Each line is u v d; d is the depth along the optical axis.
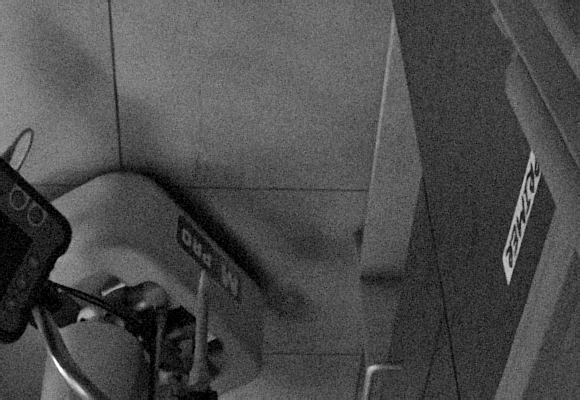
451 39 0.906
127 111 1.616
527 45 0.086
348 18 1.507
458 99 0.875
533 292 0.617
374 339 1.637
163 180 1.720
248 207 1.769
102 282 1.716
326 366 2.086
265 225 1.800
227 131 1.651
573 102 0.077
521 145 0.673
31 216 1.327
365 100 1.614
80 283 1.717
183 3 1.481
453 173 0.892
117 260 1.580
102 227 1.579
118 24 1.502
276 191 1.744
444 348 0.913
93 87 1.581
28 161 1.682
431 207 0.993
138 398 1.506
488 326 0.753
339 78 1.583
